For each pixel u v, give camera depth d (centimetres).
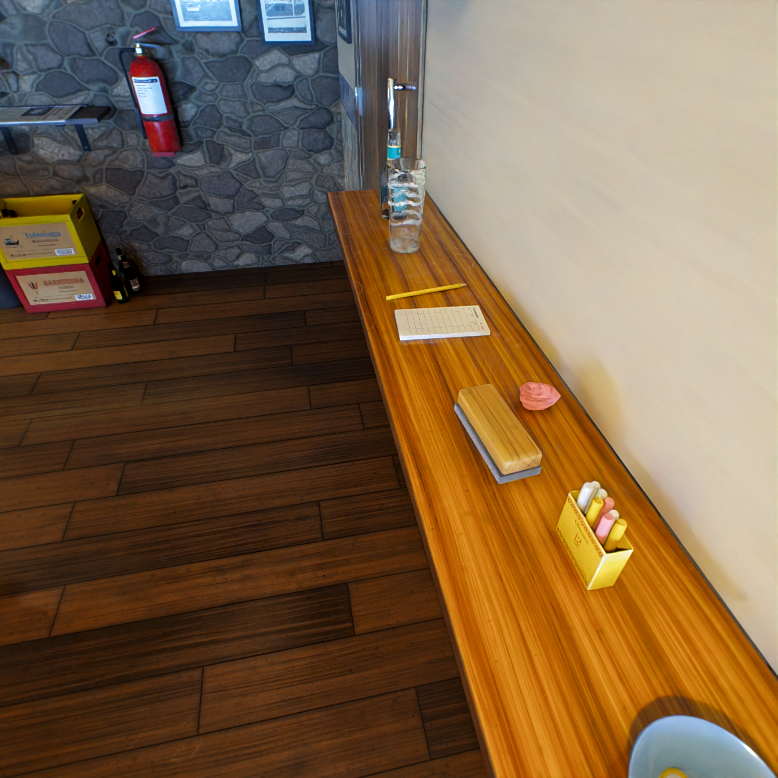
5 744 123.8
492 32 75.8
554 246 65.5
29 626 145.8
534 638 41.5
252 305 283.1
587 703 37.9
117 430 206.9
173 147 254.6
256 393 225.4
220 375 235.0
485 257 89.9
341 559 163.1
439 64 101.7
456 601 43.9
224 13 235.3
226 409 217.2
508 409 57.9
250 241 307.6
